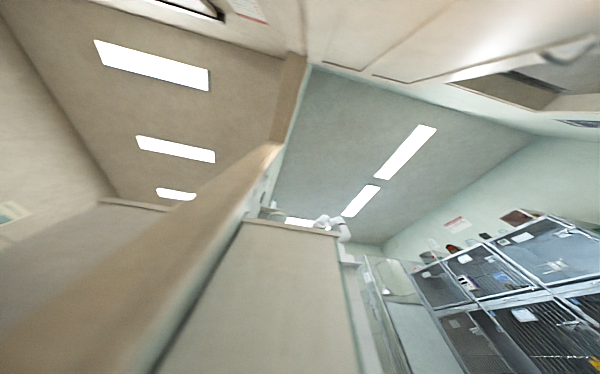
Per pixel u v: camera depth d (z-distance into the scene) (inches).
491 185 102.23
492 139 91.52
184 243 14.88
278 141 62.20
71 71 76.37
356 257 156.27
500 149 95.52
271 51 62.93
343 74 68.73
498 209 95.11
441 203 128.97
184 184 125.31
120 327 9.36
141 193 134.43
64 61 73.78
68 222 23.54
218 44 67.73
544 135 84.40
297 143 97.73
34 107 79.66
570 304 51.24
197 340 15.27
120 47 67.78
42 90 80.20
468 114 81.95
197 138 97.91
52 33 67.28
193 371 13.59
